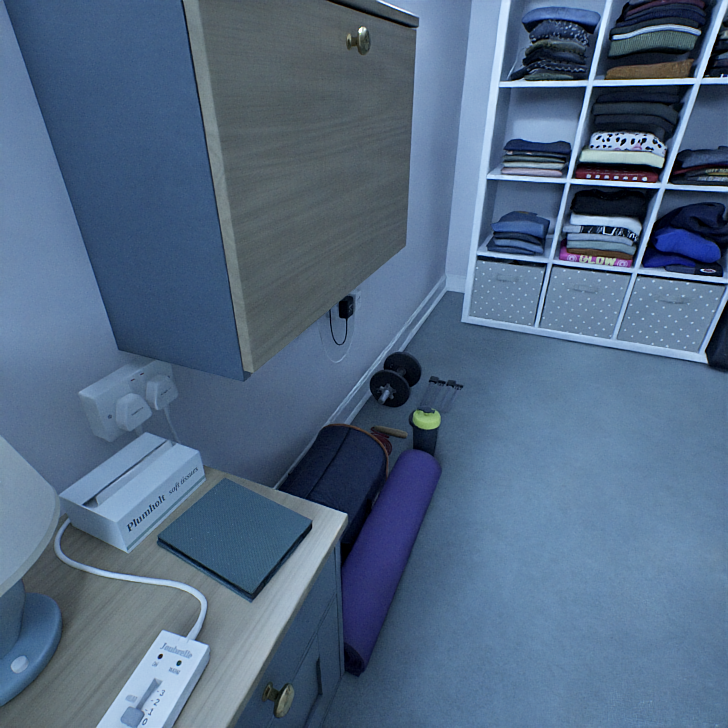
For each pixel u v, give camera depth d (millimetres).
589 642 1055
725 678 998
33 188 576
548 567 1216
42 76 540
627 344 2188
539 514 1366
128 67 491
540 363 2116
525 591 1158
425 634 1067
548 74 1830
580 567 1217
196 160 512
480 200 2139
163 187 547
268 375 1171
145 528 632
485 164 2060
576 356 2172
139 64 484
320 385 1478
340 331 1539
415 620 1094
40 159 577
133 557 609
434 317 2542
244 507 659
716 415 1784
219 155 500
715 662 1024
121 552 616
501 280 2285
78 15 486
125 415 706
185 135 503
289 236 655
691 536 1305
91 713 461
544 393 1907
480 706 946
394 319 2076
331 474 1220
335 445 1309
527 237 2162
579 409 1813
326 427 1385
